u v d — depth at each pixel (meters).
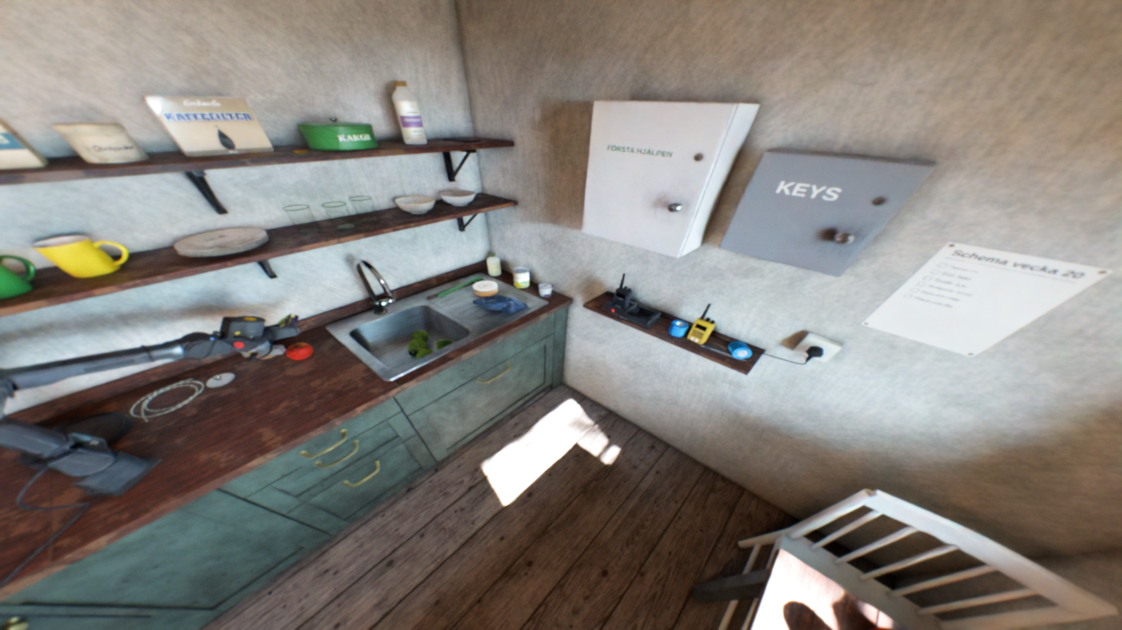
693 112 0.697
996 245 0.635
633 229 0.957
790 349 1.021
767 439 1.297
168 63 0.748
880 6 0.562
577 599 1.204
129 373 0.999
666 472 1.630
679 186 0.804
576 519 1.437
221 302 1.063
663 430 1.721
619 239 1.009
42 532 0.683
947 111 0.581
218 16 0.761
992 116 0.555
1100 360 0.636
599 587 1.236
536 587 1.232
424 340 1.443
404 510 1.449
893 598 0.924
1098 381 0.653
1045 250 0.601
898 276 0.755
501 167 1.359
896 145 0.642
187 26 0.739
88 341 0.901
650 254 1.144
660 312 1.173
